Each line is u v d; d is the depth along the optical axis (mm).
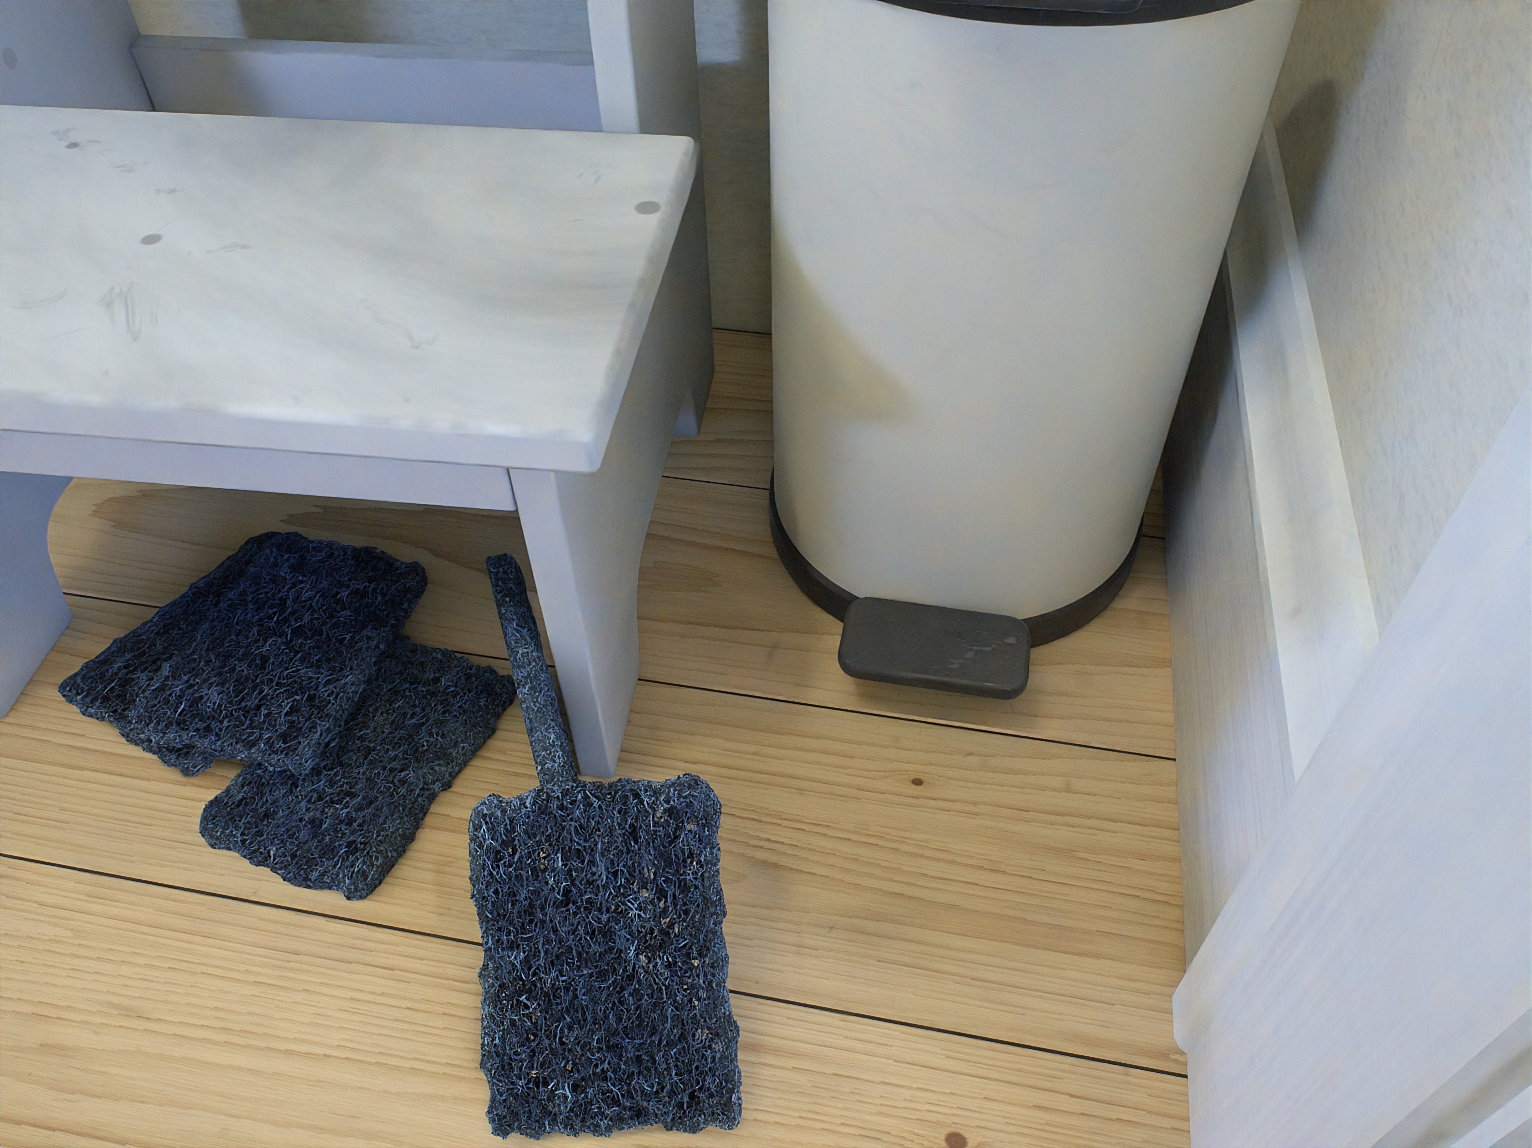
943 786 584
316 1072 494
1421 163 414
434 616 666
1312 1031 355
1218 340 622
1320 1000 352
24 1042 504
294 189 500
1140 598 667
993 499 554
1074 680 628
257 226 480
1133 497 598
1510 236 337
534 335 426
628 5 493
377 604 632
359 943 533
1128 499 594
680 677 634
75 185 506
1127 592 670
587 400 400
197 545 708
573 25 708
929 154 438
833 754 598
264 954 530
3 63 584
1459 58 392
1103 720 610
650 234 471
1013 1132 473
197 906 546
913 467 550
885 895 545
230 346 424
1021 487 549
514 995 467
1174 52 405
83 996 518
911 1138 472
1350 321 468
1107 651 641
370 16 729
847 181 469
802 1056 495
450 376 410
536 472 438
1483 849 267
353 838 557
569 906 459
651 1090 462
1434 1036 278
